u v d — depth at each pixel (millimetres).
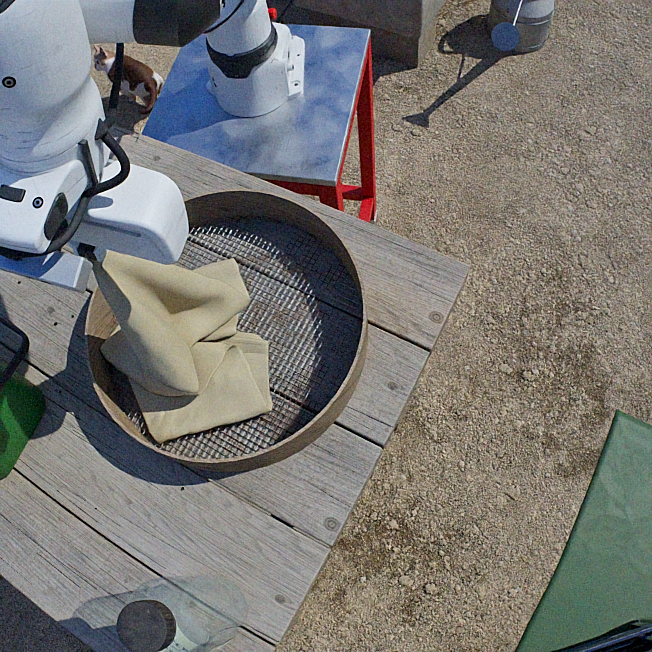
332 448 731
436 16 1963
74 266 418
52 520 722
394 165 1868
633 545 1367
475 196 1799
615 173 1793
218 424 729
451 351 1619
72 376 798
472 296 1675
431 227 1770
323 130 993
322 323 795
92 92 363
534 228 1740
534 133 1876
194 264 832
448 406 1562
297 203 781
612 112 1891
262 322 788
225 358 761
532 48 2004
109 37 369
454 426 1541
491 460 1497
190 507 717
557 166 1819
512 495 1457
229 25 840
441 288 798
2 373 664
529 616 1334
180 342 683
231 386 743
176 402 752
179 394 717
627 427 1487
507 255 1714
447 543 1428
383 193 1831
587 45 2026
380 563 1425
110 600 677
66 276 417
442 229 1765
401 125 1929
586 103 1913
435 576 1399
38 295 855
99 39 371
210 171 908
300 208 787
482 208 1781
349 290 809
